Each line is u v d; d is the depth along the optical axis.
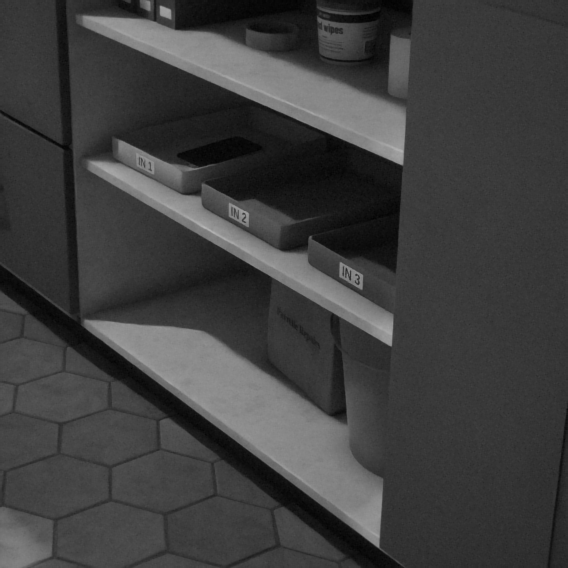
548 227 1.404
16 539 1.980
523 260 1.445
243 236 1.985
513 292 1.469
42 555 1.947
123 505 2.064
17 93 2.338
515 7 1.373
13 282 2.728
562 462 1.475
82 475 2.135
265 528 2.019
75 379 2.409
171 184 2.140
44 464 2.161
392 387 1.686
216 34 2.071
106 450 2.202
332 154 2.207
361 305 1.788
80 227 2.322
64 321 2.581
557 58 1.340
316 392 2.125
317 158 2.191
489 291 1.499
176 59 1.964
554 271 1.413
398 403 1.684
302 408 2.123
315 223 1.953
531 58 1.368
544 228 1.409
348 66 1.932
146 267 2.436
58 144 2.282
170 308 2.428
